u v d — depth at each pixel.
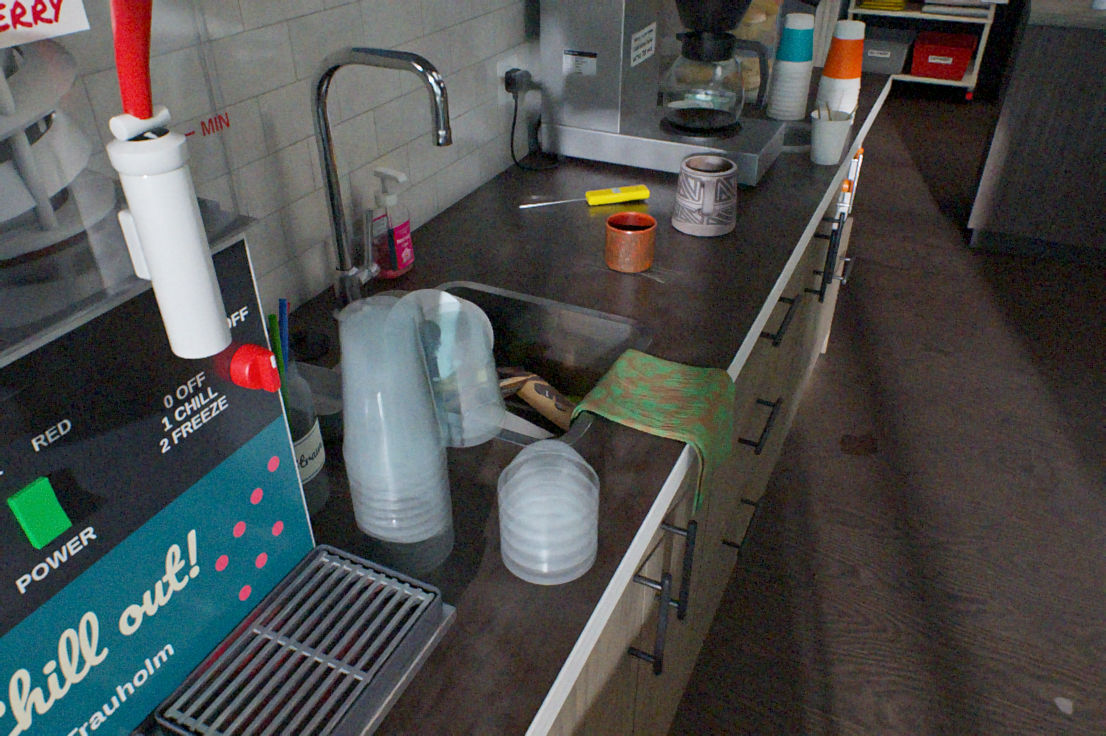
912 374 2.662
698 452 0.934
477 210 1.492
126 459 0.528
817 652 1.777
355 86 1.195
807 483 2.227
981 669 1.741
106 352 0.496
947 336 2.856
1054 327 2.906
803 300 1.832
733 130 1.618
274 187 1.097
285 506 0.688
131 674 0.576
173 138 0.427
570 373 1.238
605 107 1.597
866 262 3.332
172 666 0.611
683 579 1.042
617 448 0.929
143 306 0.512
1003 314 2.982
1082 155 3.070
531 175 1.638
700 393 0.999
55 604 0.506
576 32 1.547
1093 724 1.635
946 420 2.459
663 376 1.040
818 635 1.814
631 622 0.996
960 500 2.171
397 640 0.645
